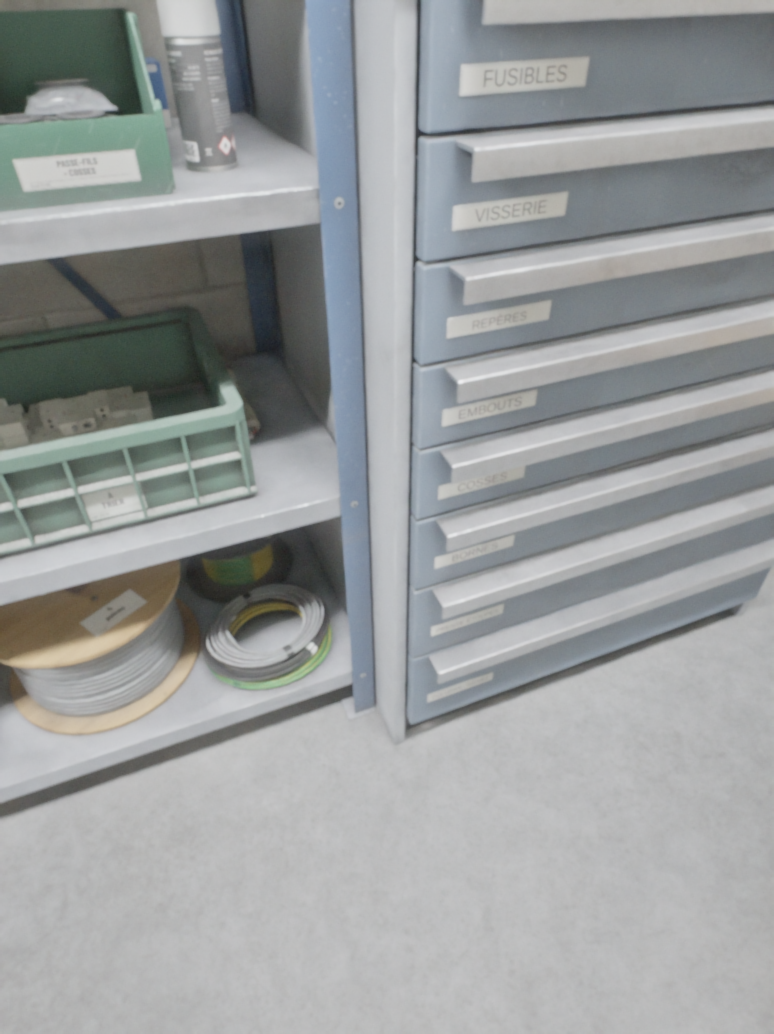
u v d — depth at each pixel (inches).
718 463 33.88
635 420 29.52
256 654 40.38
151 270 39.56
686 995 32.18
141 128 20.97
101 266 38.40
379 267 24.30
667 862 36.97
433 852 37.57
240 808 39.72
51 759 37.25
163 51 33.55
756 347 31.62
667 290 27.36
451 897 35.74
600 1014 31.64
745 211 26.43
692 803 39.55
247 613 44.60
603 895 35.70
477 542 30.40
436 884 36.26
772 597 52.34
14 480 27.70
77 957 33.81
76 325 36.51
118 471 29.26
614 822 38.74
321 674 41.50
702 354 30.48
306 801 40.00
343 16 20.66
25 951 34.05
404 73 19.42
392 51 19.10
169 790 40.67
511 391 25.69
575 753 42.18
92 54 26.64
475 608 33.47
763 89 23.42
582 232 24.14
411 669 37.25
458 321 24.35
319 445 36.09
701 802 39.59
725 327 28.05
